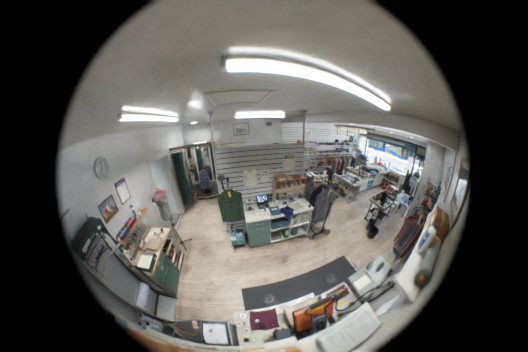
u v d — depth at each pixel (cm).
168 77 42.8
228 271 199.9
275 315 77.9
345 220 313.8
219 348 20.7
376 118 121.4
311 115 285.4
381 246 193.1
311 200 265.7
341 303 71.5
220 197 220.8
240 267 210.8
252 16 15.6
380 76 33.3
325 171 478.4
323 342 13.7
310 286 161.1
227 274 193.1
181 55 28.4
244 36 26.1
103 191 75.3
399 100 48.0
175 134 351.1
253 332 57.9
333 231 283.6
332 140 571.4
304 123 239.1
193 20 11.8
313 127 525.1
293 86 88.8
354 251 210.4
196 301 126.8
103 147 74.7
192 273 181.9
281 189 261.2
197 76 54.2
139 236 139.1
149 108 81.5
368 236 233.3
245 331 57.2
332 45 25.8
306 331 51.7
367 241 224.0
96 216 52.6
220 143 467.6
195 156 460.7
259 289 165.6
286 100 148.2
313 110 222.7
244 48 34.5
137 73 23.8
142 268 91.8
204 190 498.3
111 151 94.0
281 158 257.0
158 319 57.9
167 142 298.0
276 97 132.7
